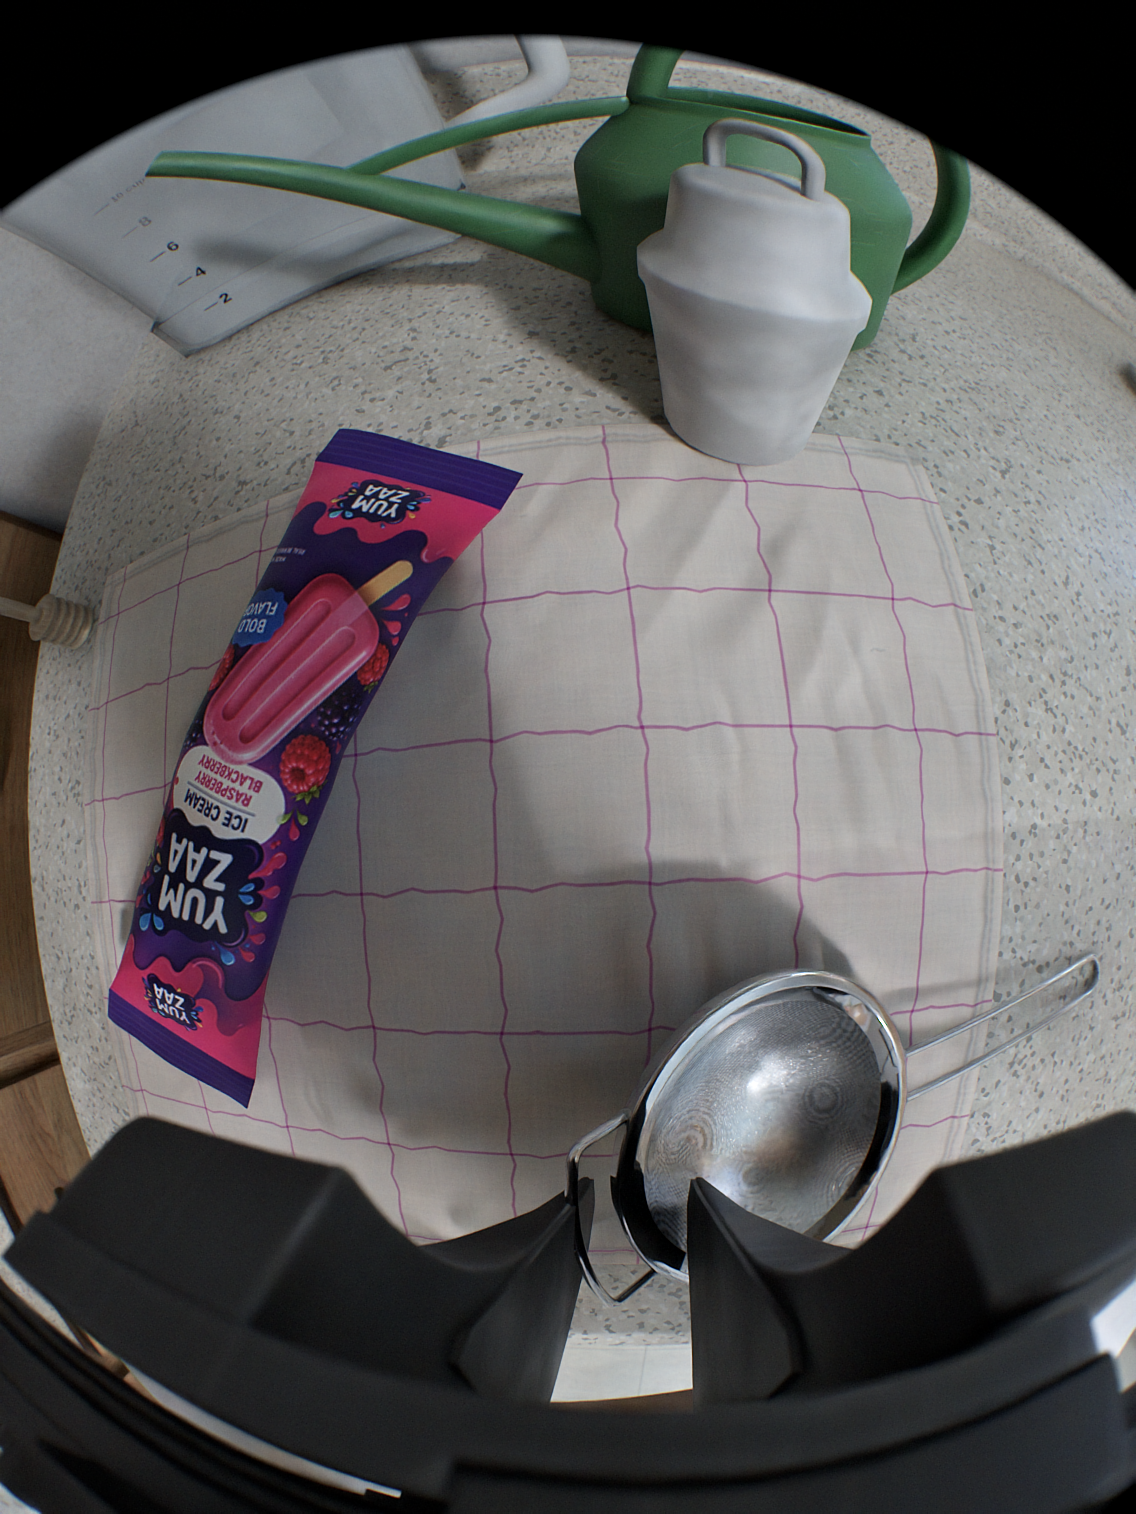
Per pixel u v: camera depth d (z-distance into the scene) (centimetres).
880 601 11.7
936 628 11.5
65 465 31.8
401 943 15.1
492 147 8.6
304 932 15.6
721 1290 6.6
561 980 14.4
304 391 14.2
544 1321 7.0
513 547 13.5
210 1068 14.9
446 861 14.6
